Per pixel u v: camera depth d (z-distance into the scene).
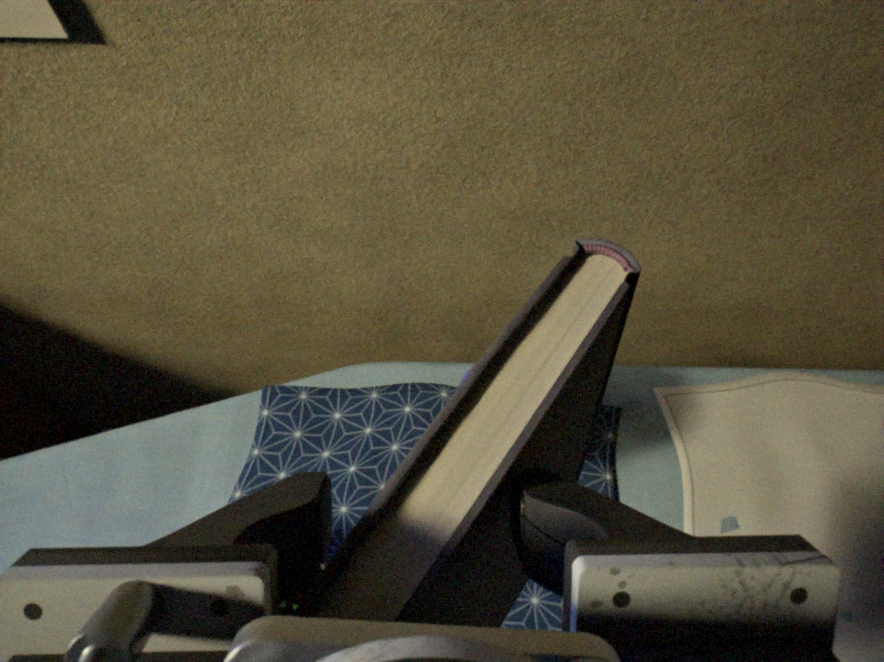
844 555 0.585
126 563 0.105
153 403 0.975
